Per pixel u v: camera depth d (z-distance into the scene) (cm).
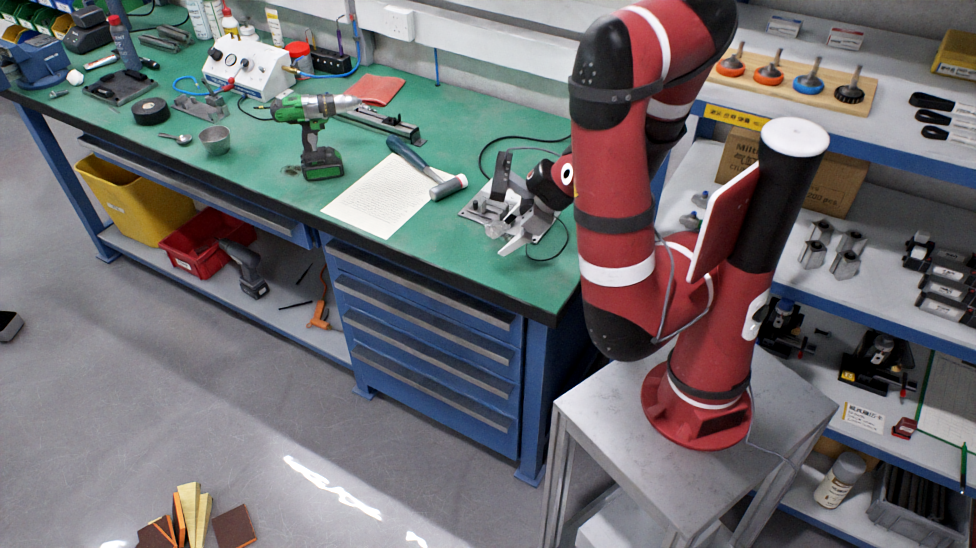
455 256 153.9
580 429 124.6
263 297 239.6
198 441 213.9
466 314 161.1
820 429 129.5
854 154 115.0
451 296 155.3
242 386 228.9
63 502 199.8
